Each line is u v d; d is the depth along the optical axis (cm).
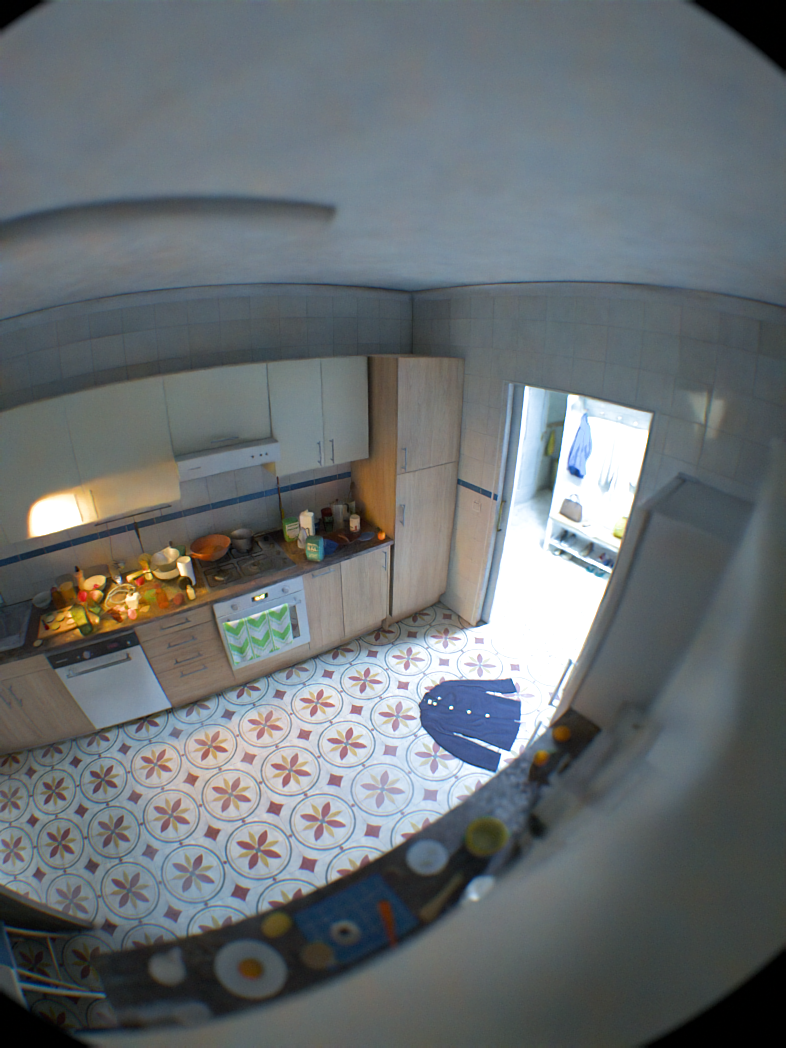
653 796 6.9
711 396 127.9
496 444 253.4
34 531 161.8
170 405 186.3
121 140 34.6
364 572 276.4
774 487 28.4
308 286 229.7
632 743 47.3
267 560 249.8
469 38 19.7
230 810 167.2
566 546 404.0
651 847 5.2
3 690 147.6
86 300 156.2
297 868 138.8
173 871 125.2
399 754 208.5
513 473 261.1
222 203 71.6
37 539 189.1
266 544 269.2
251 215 77.4
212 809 166.0
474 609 312.4
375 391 253.0
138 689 202.8
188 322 201.3
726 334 111.7
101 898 96.5
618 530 353.5
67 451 161.4
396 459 253.0
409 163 59.3
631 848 5.4
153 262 119.8
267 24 17.1
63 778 158.8
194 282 177.3
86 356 173.9
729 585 33.2
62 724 176.9
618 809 10.3
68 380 172.5
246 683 259.9
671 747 9.8
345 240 124.4
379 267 178.3
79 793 153.1
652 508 102.7
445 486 288.5
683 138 26.1
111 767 177.3
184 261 128.7
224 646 233.5
